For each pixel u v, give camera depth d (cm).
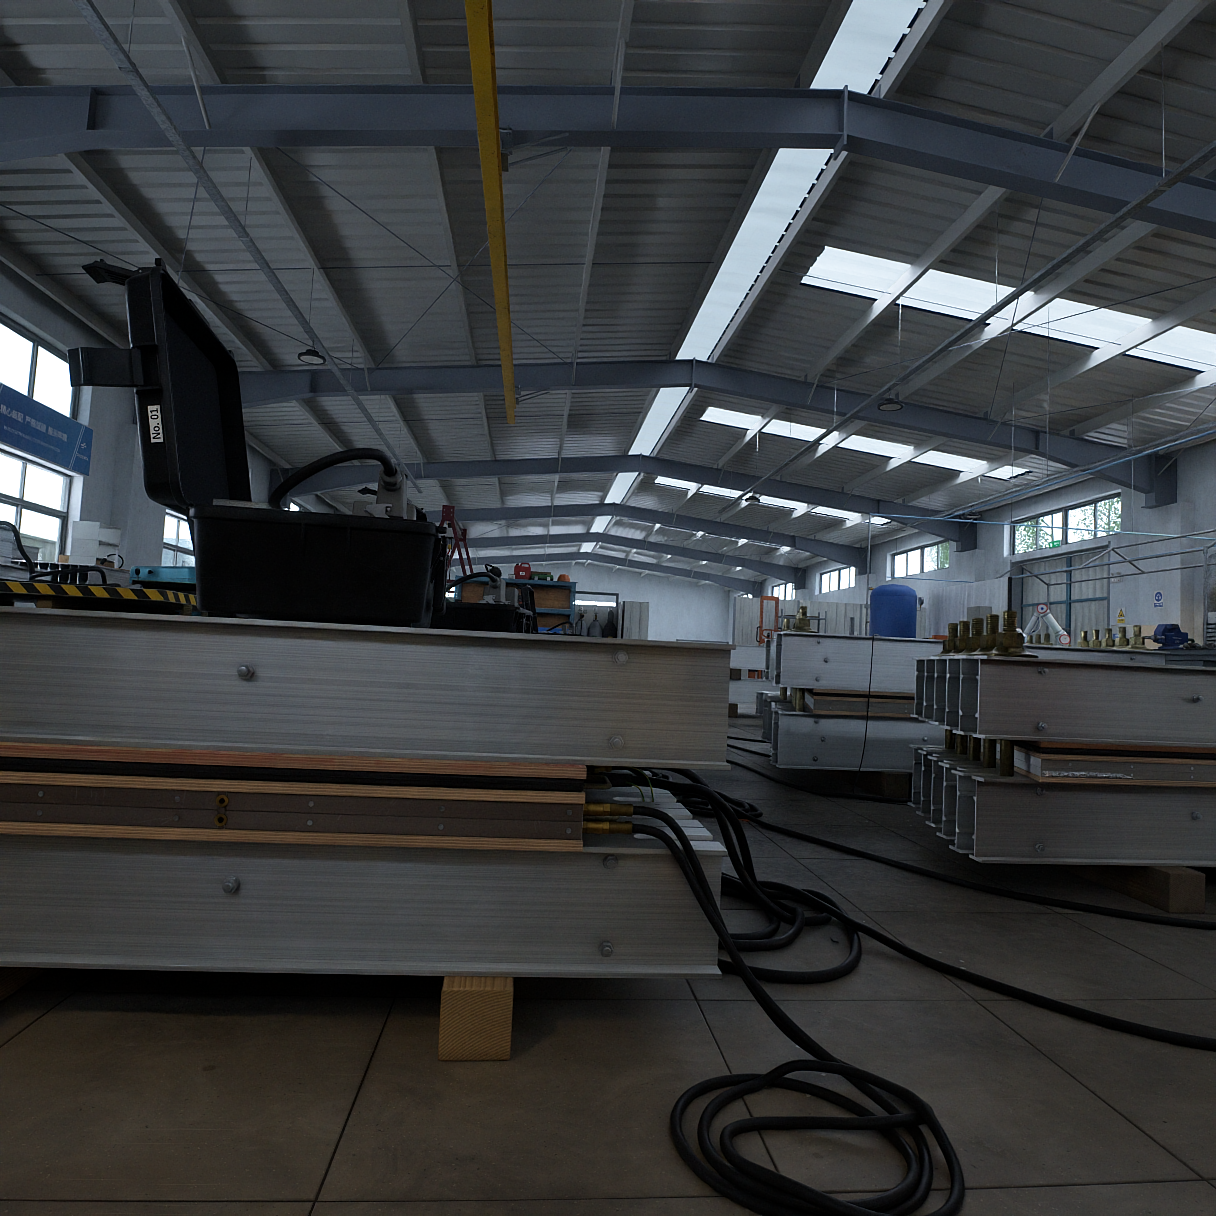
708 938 124.3
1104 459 1217.1
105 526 968.2
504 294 785.5
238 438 178.6
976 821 206.5
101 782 110.7
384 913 119.6
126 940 115.8
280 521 133.1
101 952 115.3
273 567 133.8
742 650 848.4
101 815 110.8
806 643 370.2
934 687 268.8
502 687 123.2
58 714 116.5
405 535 137.4
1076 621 1575.7
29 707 116.2
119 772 111.3
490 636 120.3
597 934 122.6
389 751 118.6
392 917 119.7
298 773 113.7
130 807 111.2
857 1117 98.6
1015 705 209.3
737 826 169.3
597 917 122.8
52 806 110.2
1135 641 390.0
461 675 122.7
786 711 367.2
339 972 115.5
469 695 122.7
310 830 113.5
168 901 116.7
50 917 114.9
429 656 122.4
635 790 173.0
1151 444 1122.7
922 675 285.8
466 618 289.5
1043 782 205.6
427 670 122.2
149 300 131.6
